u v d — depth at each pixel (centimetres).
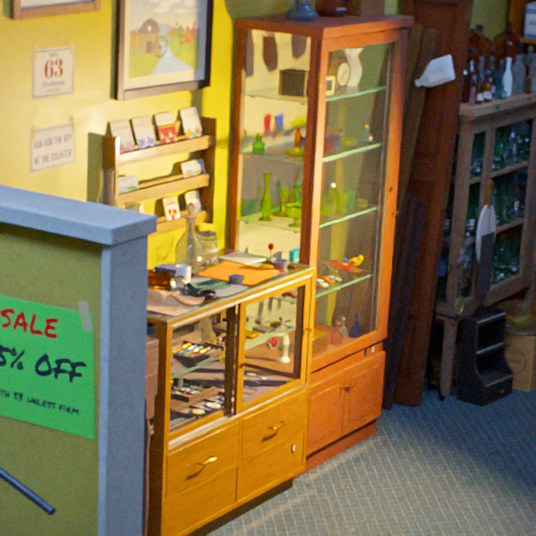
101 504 262.1
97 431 260.5
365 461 683.0
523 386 782.4
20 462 272.4
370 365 693.5
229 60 627.6
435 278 740.7
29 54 528.6
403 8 729.4
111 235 246.5
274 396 617.7
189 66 604.4
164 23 585.9
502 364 775.3
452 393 773.9
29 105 533.7
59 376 262.5
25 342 265.1
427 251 737.2
